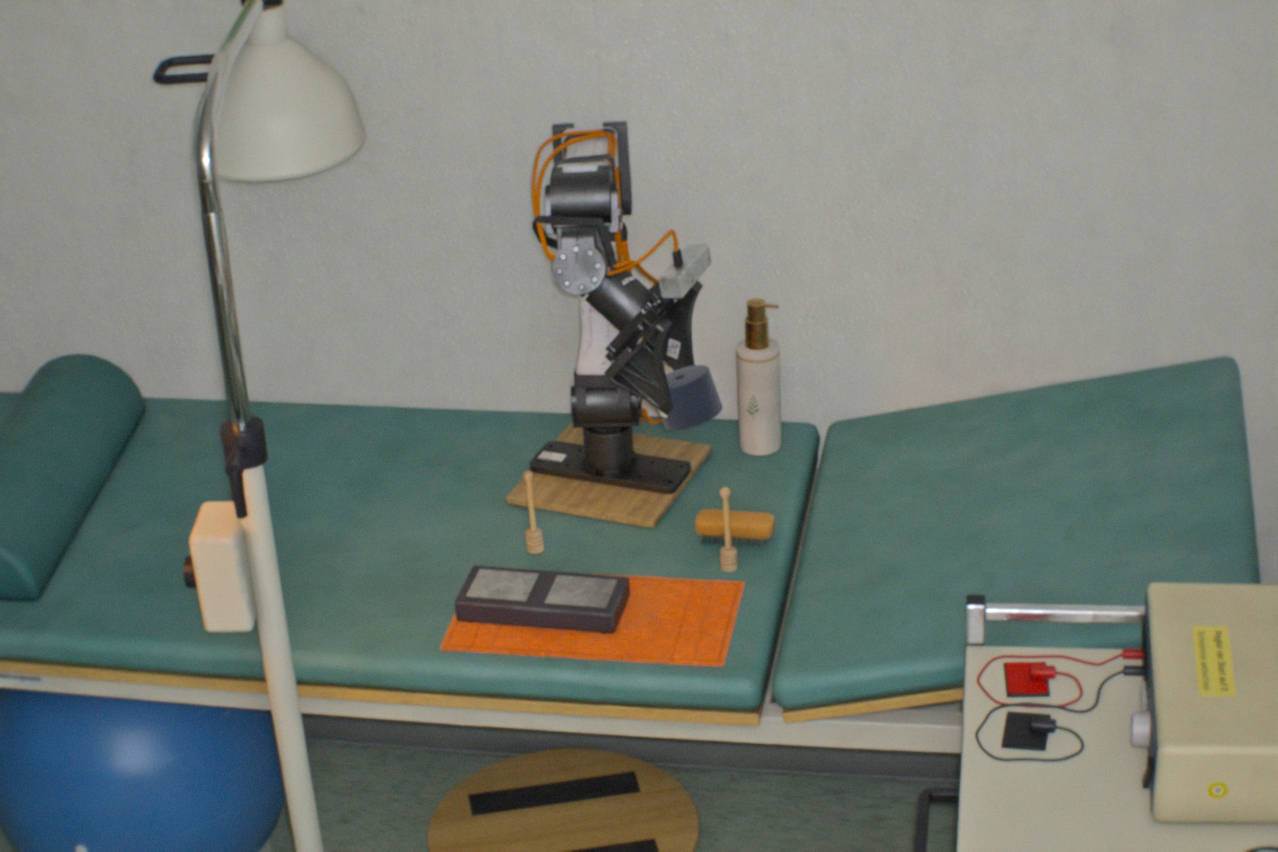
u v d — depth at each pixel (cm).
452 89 307.3
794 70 298.1
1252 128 290.8
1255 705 217.9
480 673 269.9
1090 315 307.3
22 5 311.5
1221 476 274.9
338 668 272.9
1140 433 289.4
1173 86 290.0
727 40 297.7
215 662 275.7
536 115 307.2
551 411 328.3
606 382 293.6
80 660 279.4
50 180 324.1
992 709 236.2
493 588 277.3
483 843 326.6
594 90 304.1
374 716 278.4
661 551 289.6
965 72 294.2
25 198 326.2
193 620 280.7
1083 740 231.2
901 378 316.6
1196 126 292.0
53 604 285.1
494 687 270.2
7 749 308.1
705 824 340.7
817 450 313.8
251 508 243.7
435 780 353.1
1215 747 212.8
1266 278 300.3
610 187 265.6
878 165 302.4
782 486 301.8
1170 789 215.2
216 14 307.6
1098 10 287.0
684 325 270.0
